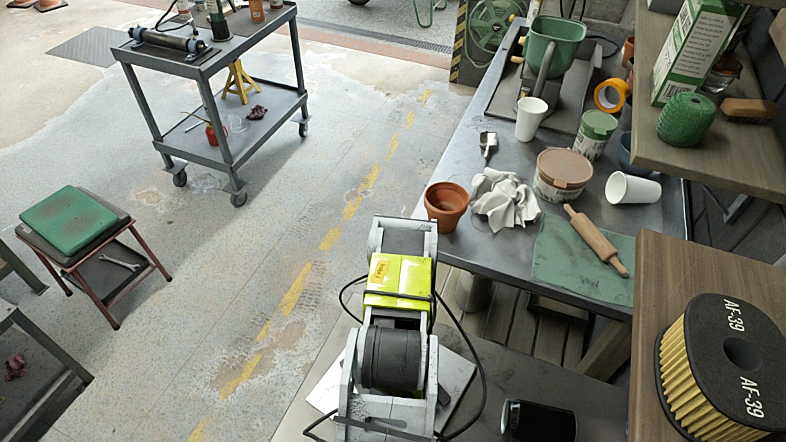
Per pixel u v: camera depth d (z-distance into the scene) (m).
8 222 2.238
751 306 0.404
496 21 2.672
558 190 1.158
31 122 2.843
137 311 1.900
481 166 1.299
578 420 0.778
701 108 0.682
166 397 1.650
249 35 1.968
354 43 3.663
